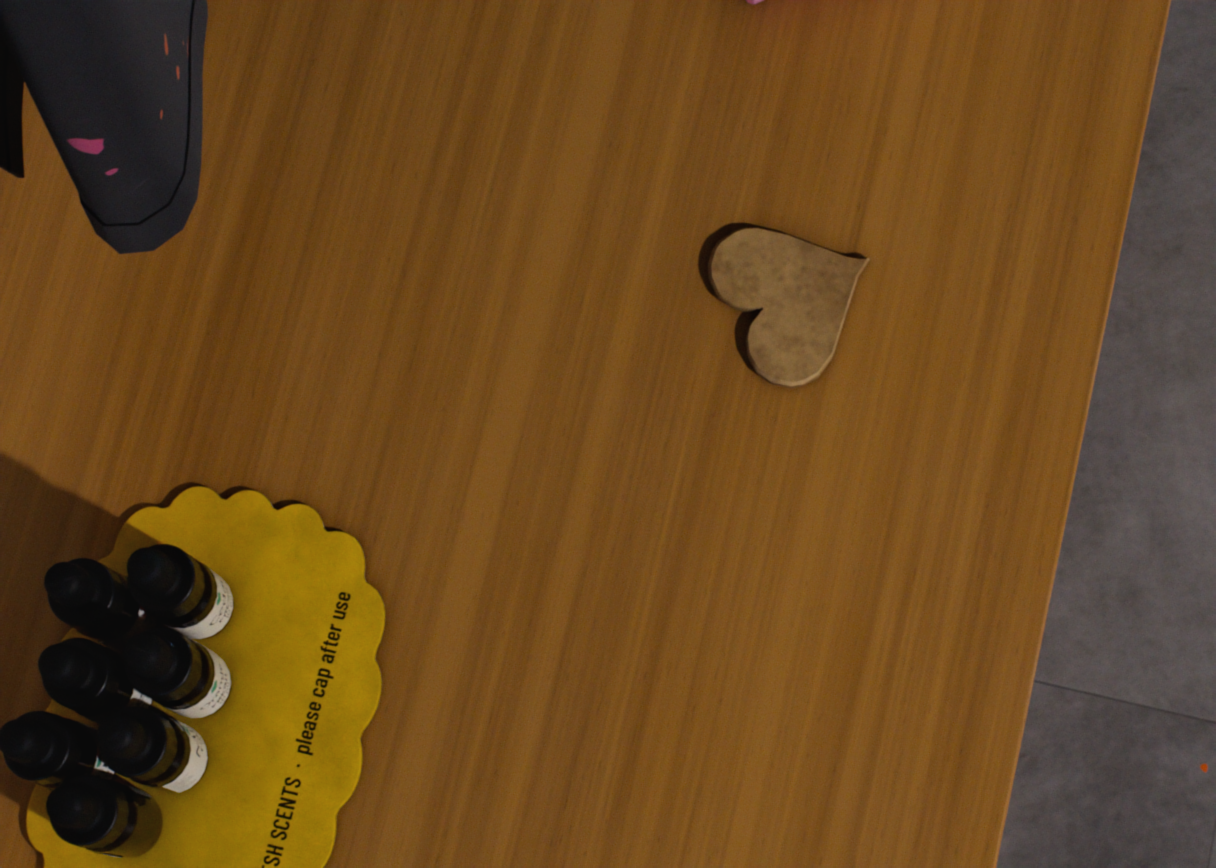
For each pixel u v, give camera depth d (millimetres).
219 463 893
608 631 869
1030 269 891
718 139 910
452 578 877
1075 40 911
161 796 862
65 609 817
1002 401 880
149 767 802
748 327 892
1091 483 1281
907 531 871
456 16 929
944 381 883
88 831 797
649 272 900
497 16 928
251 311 906
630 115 915
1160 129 1324
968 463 875
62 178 923
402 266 906
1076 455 874
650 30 922
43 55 587
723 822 851
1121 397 1291
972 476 874
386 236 909
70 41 584
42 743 791
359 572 877
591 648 868
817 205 902
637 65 919
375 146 918
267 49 930
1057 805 1243
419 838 856
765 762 855
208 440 895
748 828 850
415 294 903
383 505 885
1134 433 1286
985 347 885
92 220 690
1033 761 1249
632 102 916
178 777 833
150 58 639
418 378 896
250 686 870
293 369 900
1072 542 1274
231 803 860
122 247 695
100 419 900
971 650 859
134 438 897
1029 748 1250
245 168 919
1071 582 1269
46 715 809
